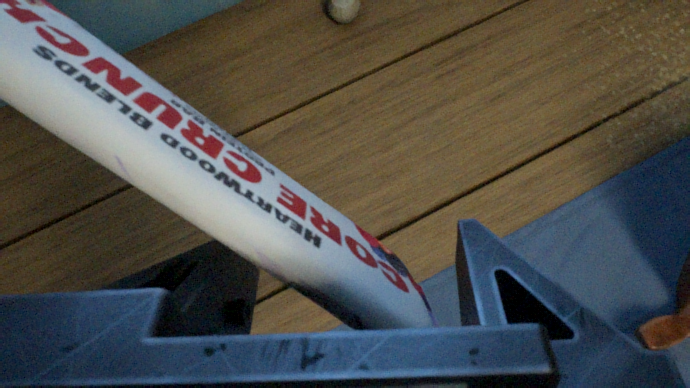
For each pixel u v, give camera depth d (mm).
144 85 105
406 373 65
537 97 460
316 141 457
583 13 495
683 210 408
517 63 476
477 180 432
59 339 75
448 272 401
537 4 503
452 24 499
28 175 462
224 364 69
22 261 429
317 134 460
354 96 473
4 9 89
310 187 439
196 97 484
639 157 430
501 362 65
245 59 498
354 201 431
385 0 517
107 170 459
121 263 423
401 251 411
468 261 111
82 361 71
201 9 521
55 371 71
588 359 90
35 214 446
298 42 503
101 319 77
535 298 102
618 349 91
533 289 103
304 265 100
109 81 96
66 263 426
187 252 114
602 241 402
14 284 421
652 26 484
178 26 525
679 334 351
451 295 393
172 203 94
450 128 453
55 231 438
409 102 467
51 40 93
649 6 493
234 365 69
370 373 66
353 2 486
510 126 450
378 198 431
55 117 87
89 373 70
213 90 486
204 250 114
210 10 528
